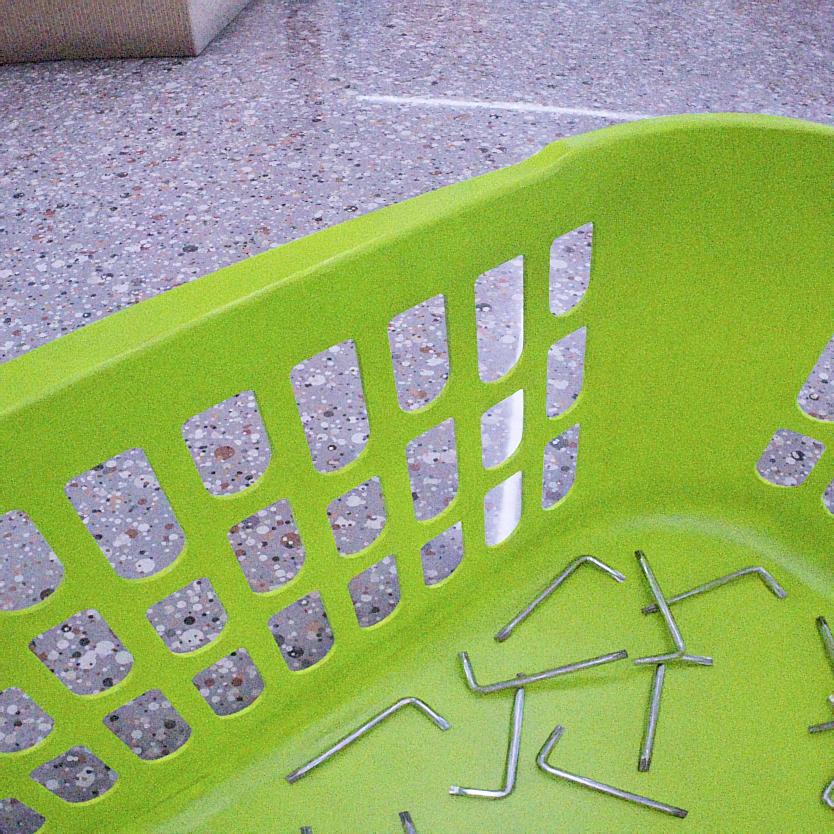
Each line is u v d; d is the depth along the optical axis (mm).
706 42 957
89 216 658
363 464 290
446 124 768
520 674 378
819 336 354
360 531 444
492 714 368
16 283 596
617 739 359
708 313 355
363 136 750
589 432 385
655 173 298
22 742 354
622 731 361
